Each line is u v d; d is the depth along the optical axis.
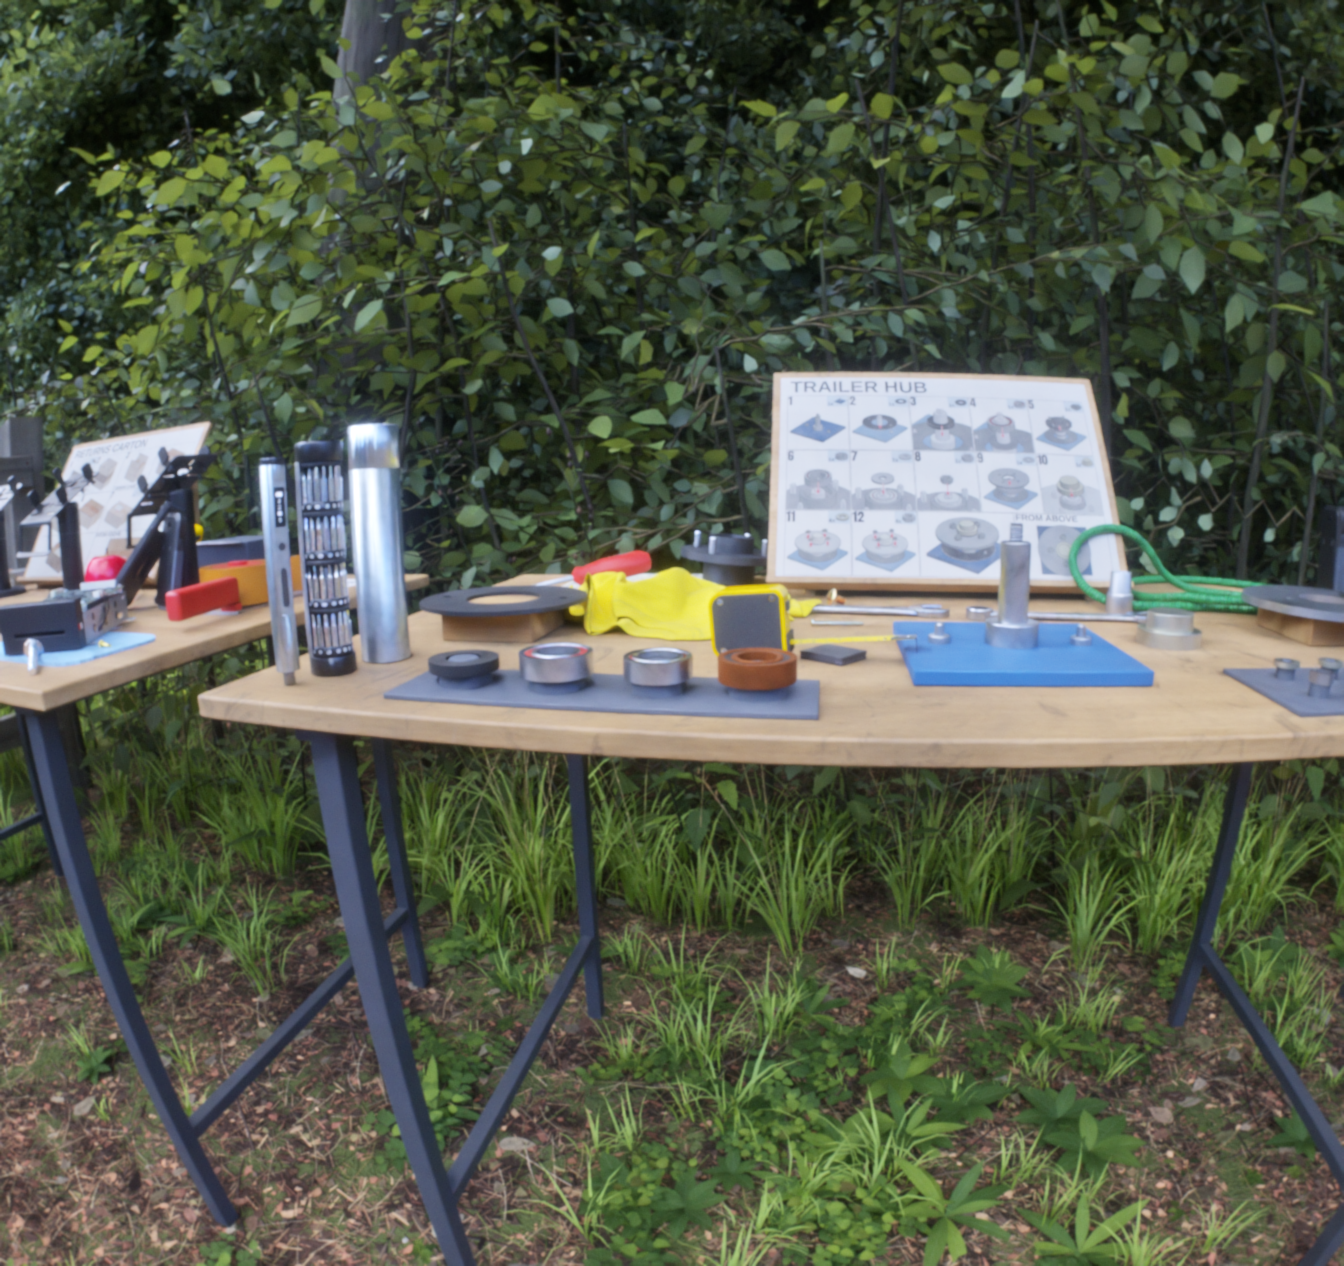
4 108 3.937
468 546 2.530
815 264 4.528
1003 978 1.227
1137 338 1.480
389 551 0.599
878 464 0.943
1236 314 1.198
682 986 1.224
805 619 0.771
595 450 1.946
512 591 0.761
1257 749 0.377
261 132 4.185
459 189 1.787
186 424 2.072
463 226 1.607
